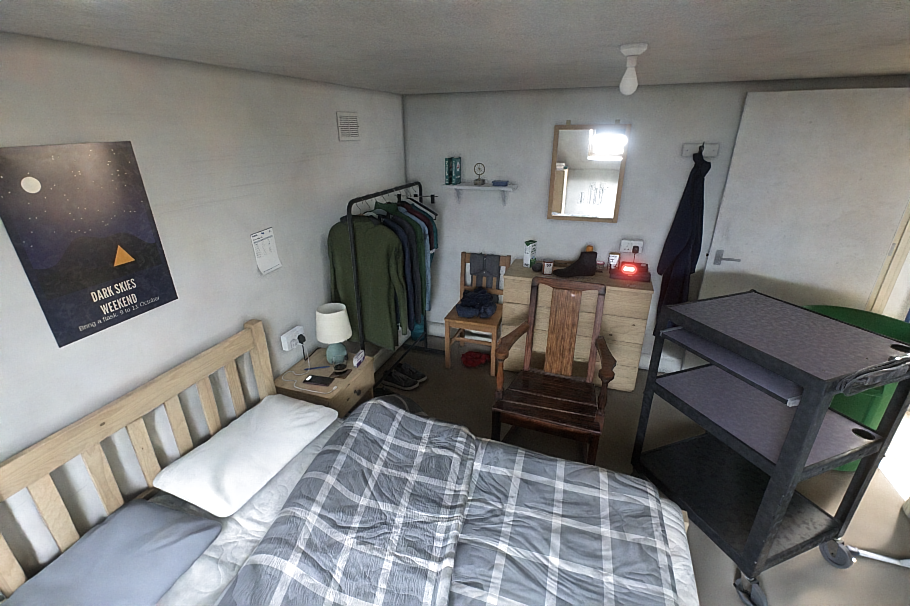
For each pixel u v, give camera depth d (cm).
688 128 269.0
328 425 188.4
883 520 205.8
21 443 126.6
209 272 181.0
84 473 144.1
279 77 204.6
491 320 318.2
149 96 148.9
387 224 244.2
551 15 100.7
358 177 280.6
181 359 173.6
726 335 160.6
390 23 106.8
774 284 272.8
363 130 279.2
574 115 288.4
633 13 99.6
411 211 276.0
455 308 340.1
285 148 214.3
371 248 241.8
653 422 275.6
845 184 242.1
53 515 131.8
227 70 177.1
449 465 161.2
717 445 227.6
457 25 109.5
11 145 116.2
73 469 140.8
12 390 123.0
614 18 104.0
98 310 141.8
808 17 104.8
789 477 144.8
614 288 278.3
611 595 119.8
